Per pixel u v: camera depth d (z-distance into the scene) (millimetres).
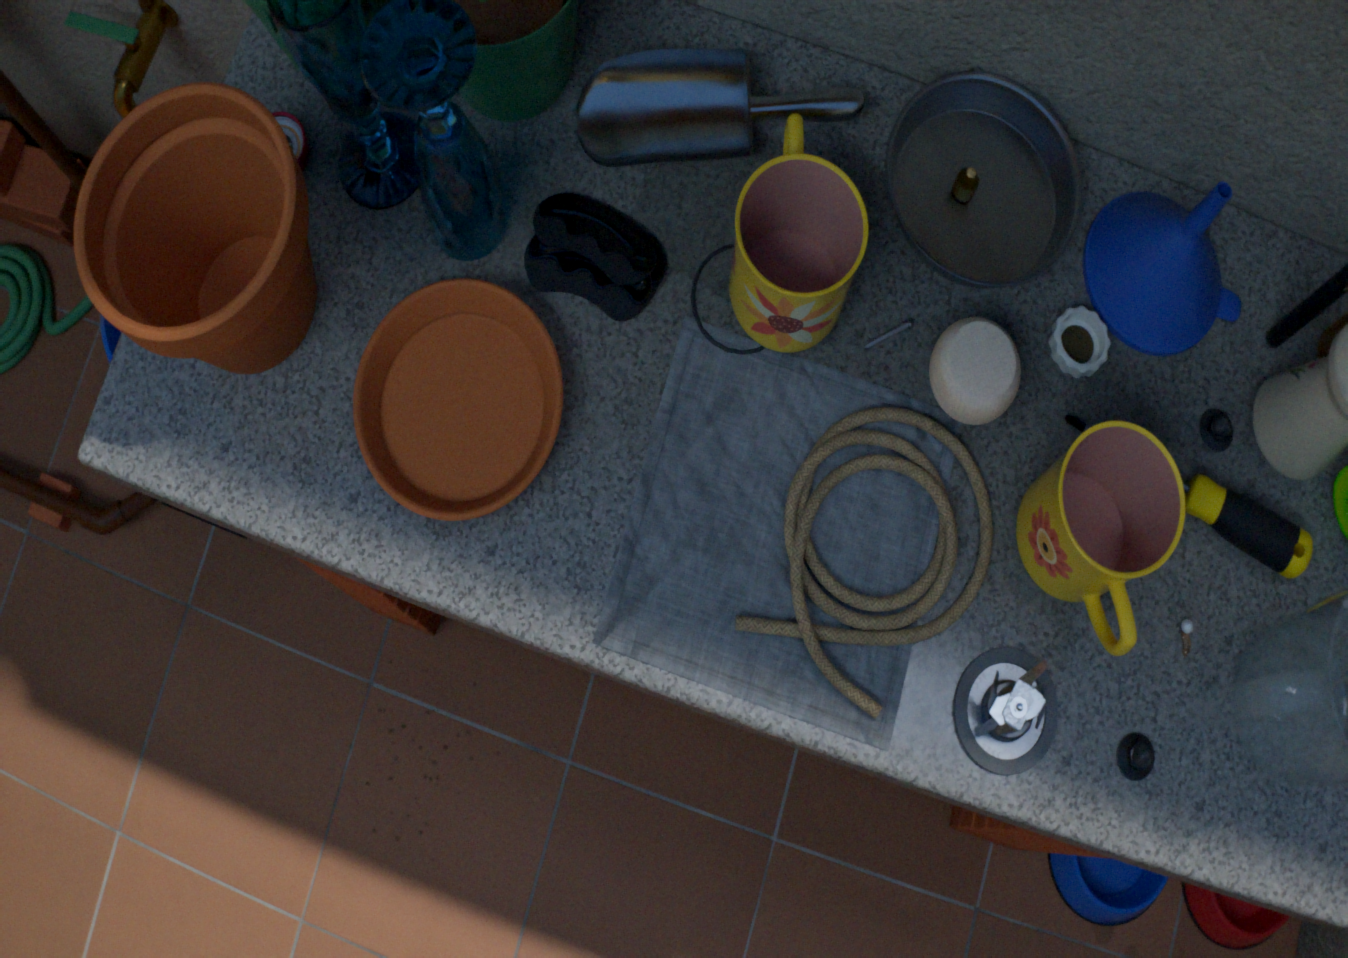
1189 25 692
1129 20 710
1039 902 1488
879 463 773
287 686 1531
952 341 736
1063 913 1485
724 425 786
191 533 1573
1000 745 742
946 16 776
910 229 809
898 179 817
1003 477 783
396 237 813
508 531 768
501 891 1480
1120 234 792
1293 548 744
